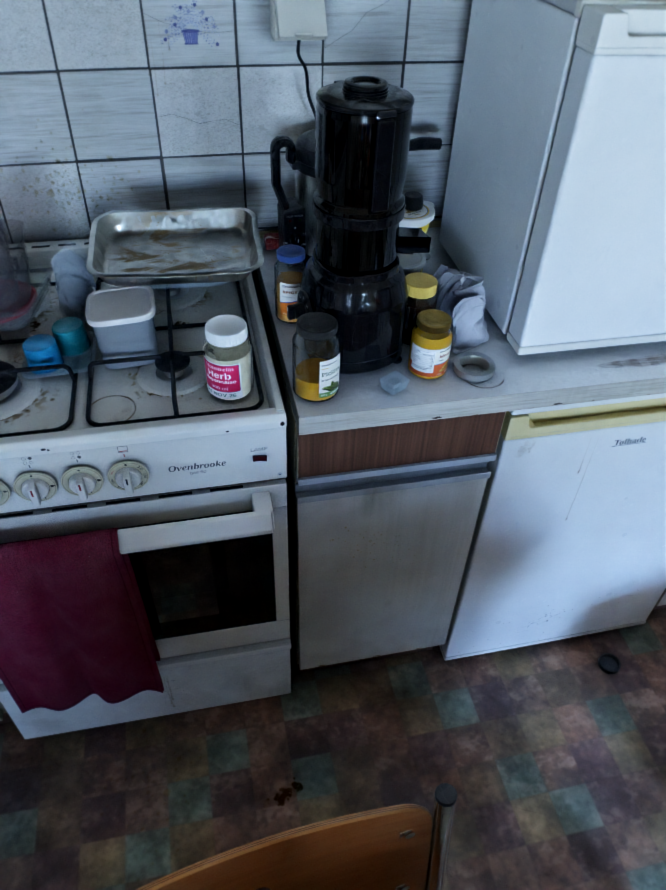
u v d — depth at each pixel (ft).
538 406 3.632
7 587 3.366
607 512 4.537
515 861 4.525
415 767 4.965
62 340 3.536
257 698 5.126
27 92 3.865
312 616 4.668
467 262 4.220
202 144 4.261
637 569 5.133
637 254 3.405
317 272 3.359
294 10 3.644
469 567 4.657
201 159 4.322
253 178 4.472
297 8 3.646
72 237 4.485
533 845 4.600
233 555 3.917
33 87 3.855
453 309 3.899
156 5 3.713
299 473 3.700
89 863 4.432
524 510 4.328
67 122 4.019
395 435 3.656
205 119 4.165
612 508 4.518
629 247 3.366
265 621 4.438
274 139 3.914
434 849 2.386
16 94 3.860
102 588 3.554
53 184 4.235
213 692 4.933
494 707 5.322
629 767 5.005
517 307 3.631
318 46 4.020
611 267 3.426
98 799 4.727
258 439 3.367
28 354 3.410
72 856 4.459
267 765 4.942
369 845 2.306
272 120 4.250
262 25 3.885
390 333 3.480
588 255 3.349
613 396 3.701
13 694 4.042
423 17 4.027
